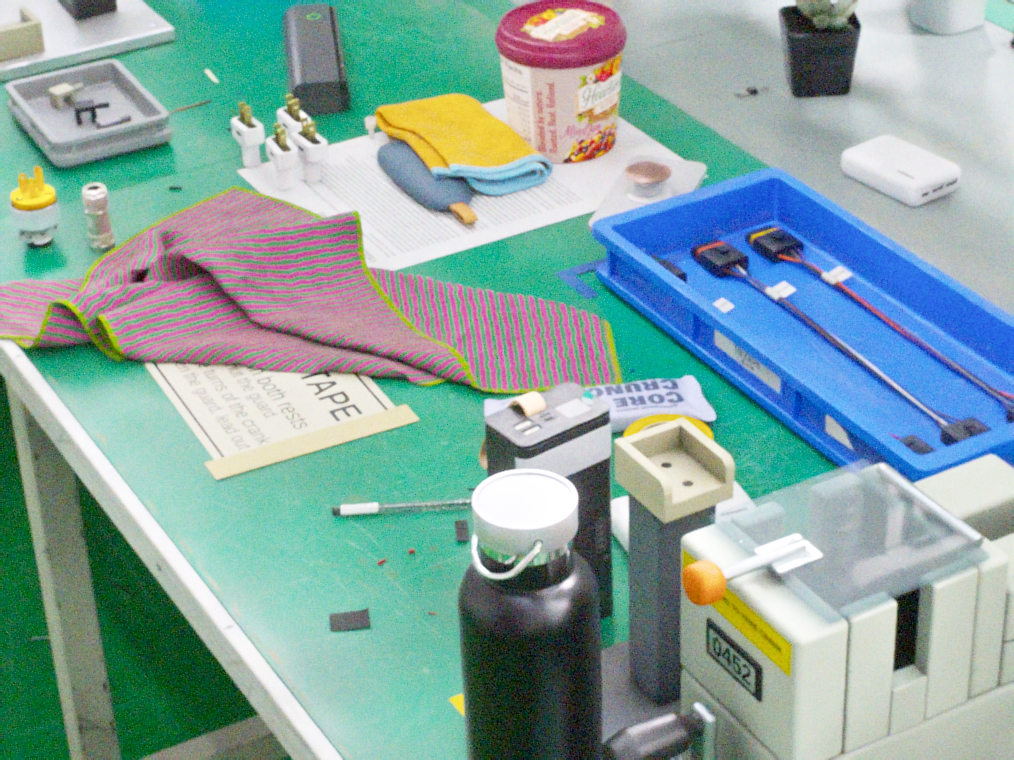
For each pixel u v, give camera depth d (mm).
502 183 1984
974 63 2183
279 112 2047
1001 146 2031
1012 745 1225
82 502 3039
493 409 1673
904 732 1174
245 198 1991
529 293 1835
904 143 1988
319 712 1404
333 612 1489
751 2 2329
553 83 1980
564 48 1963
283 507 1592
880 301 1788
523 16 2026
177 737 2627
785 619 1116
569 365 1736
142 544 1588
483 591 1168
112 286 1786
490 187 1979
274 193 1999
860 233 1803
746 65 2197
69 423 1694
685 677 1219
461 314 1794
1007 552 1193
